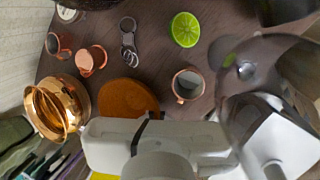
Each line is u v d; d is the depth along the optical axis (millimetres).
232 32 202
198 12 203
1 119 314
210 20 203
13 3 160
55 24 269
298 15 99
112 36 252
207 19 204
